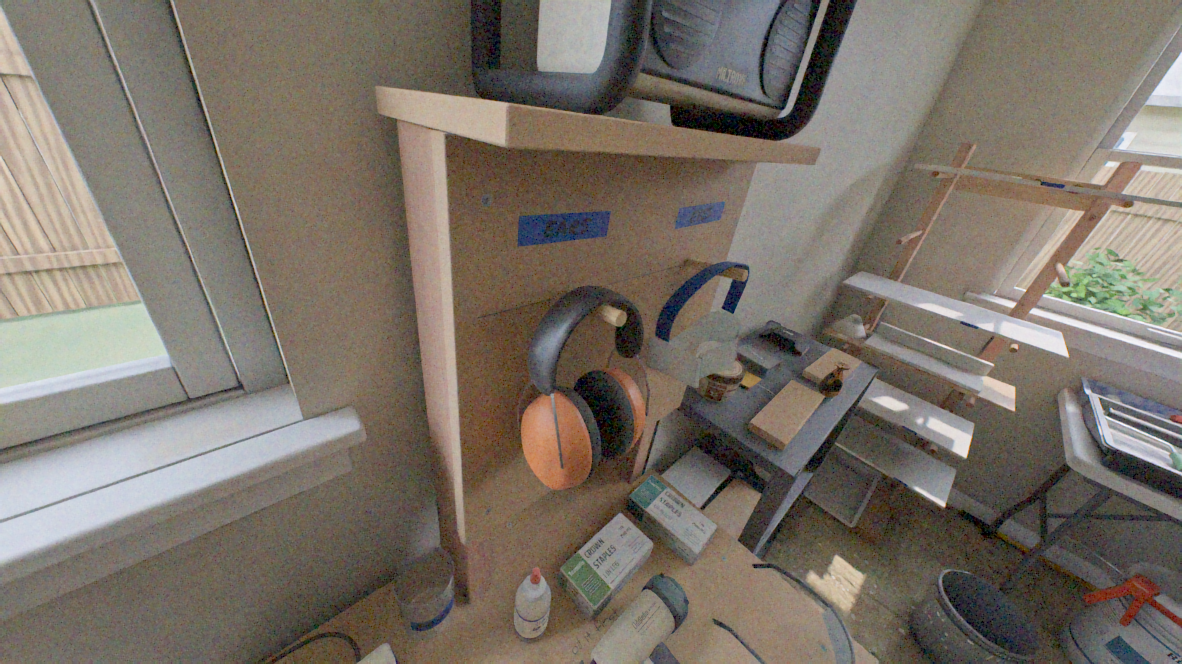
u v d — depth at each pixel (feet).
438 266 1.007
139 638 1.212
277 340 1.225
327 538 1.536
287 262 1.043
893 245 5.761
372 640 1.597
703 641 1.739
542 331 0.995
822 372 3.179
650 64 0.824
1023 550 5.357
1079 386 4.745
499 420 1.219
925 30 3.621
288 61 0.876
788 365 3.334
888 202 5.679
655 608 1.661
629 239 1.261
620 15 0.672
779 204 3.096
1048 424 5.023
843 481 6.130
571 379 1.389
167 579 1.191
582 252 1.139
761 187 2.750
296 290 1.087
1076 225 4.170
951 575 4.214
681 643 1.722
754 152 1.113
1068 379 4.798
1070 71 4.227
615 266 1.274
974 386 4.300
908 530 5.472
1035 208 4.656
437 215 0.852
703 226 1.543
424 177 0.932
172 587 1.212
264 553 1.377
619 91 0.741
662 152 0.845
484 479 1.301
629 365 1.634
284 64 0.874
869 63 3.078
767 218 3.057
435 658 1.571
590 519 2.200
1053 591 4.920
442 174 0.784
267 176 0.939
